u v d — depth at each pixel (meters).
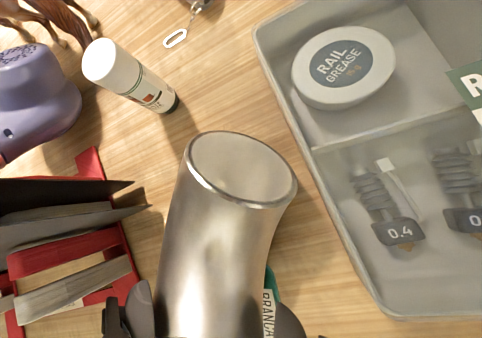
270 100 0.181
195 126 0.209
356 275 0.147
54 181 0.150
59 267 0.275
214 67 0.206
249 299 0.132
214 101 0.203
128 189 0.238
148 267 0.218
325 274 0.154
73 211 0.198
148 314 0.126
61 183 0.158
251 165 0.167
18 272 0.151
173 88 0.224
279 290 0.166
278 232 0.170
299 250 0.163
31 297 0.148
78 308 0.249
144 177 0.230
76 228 0.184
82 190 0.190
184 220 0.145
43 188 0.155
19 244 0.162
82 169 0.264
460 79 0.099
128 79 0.154
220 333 0.122
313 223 0.160
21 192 0.148
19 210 0.182
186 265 0.141
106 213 0.166
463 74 0.099
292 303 0.162
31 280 0.297
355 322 0.145
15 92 0.213
